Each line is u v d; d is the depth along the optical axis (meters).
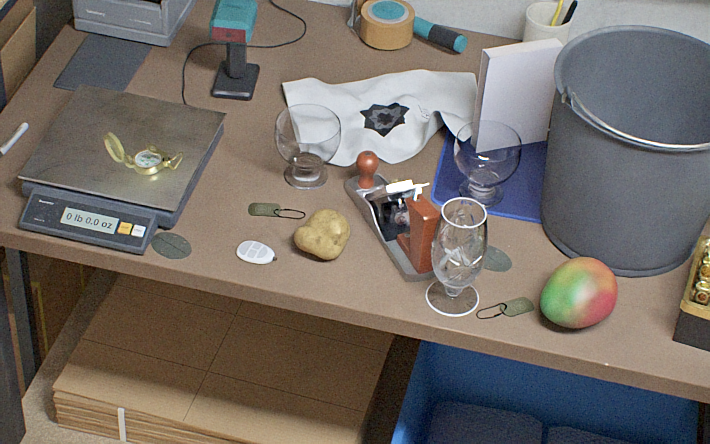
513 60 2.216
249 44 2.525
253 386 2.558
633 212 2.022
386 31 2.498
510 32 2.598
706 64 2.125
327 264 2.109
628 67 2.180
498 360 2.550
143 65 2.461
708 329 1.989
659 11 2.493
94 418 2.543
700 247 2.064
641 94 2.208
